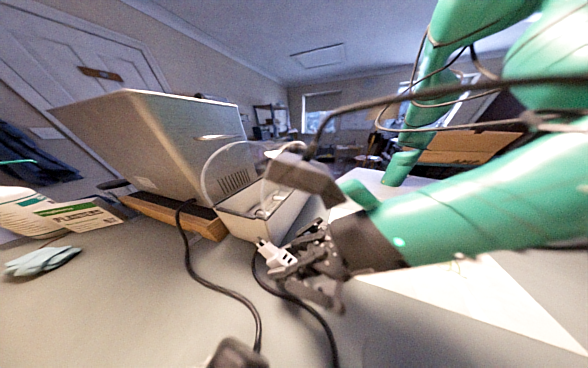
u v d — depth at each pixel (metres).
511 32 1.614
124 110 0.166
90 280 0.224
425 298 0.185
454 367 0.133
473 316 0.166
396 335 0.154
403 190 0.592
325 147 3.795
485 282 0.201
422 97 0.057
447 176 1.426
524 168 0.077
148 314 0.180
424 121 0.361
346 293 0.194
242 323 0.168
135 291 0.206
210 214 0.282
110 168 1.100
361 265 0.109
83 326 0.171
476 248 0.081
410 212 0.099
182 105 0.189
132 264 0.248
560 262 0.225
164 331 0.164
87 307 0.189
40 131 0.825
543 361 0.135
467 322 0.162
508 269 0.217
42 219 0.300
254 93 2.393
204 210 0.297
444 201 0.092
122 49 1.032
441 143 0.973
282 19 1.289
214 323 0.169
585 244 0.064
